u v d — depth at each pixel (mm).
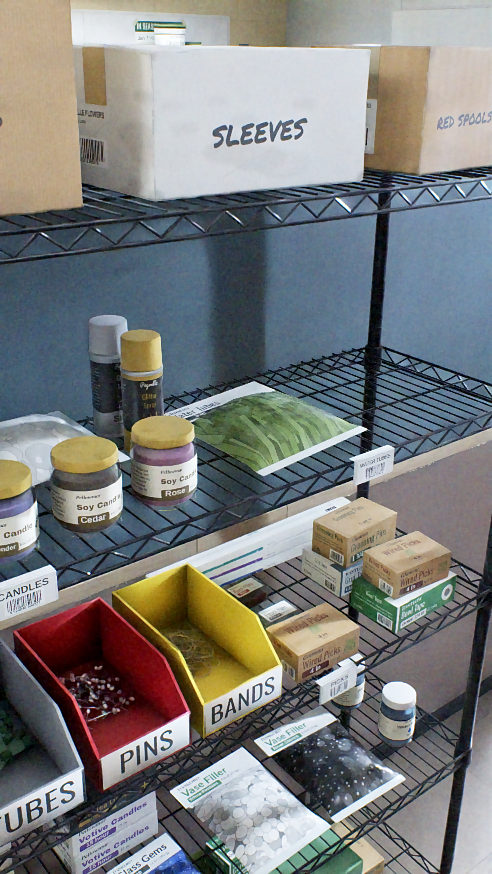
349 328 1670
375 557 1429
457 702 2494
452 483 2066
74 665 1314
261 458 1106
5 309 1218
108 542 1472
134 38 6608
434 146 1130
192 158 914
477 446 2081
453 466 2045
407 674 2228
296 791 2084
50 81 797
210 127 914
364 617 2021
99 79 929
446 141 1144
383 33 6625
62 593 1443
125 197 965
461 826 2140
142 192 915
